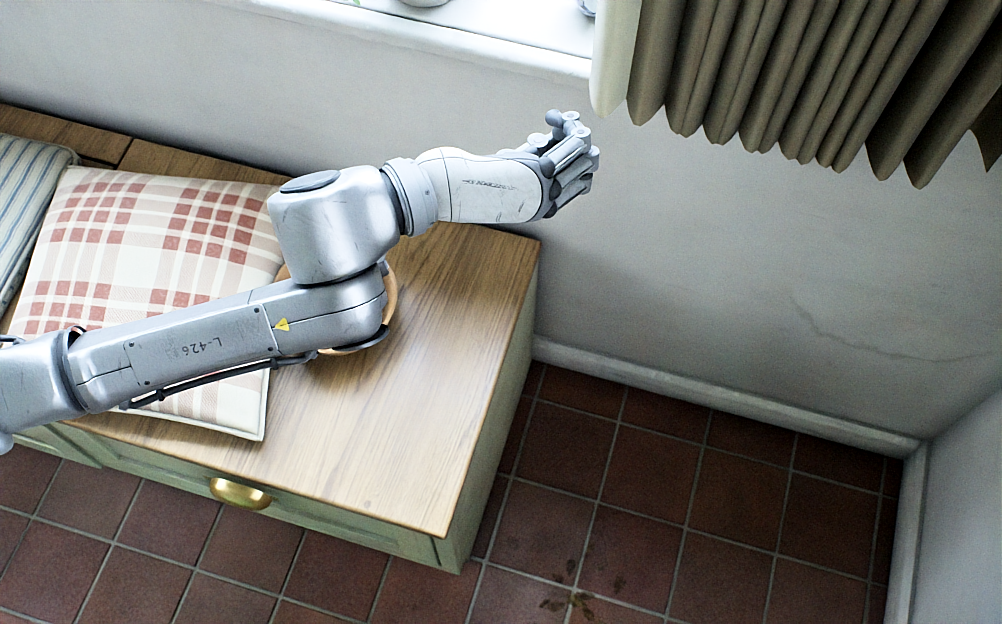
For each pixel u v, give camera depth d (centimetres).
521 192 78.1
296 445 125.6
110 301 124.7
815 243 122.8
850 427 166.2
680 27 85.8
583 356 173.1
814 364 152.2
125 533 166.8
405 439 125.8
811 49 79.7
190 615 160.5
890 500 167.3
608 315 158.6
